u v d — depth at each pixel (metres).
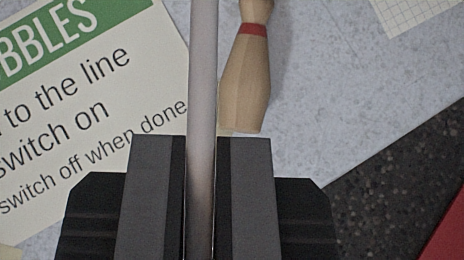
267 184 0.131
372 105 0.600
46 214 0.592
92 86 0.594
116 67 0.594
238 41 0.579
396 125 0.601
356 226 1.342
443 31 0.602
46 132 0.593
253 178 0.133
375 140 0.600
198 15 0.144
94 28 0.594
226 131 0.596
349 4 0.600
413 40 0.601
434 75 0.602
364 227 1.343
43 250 0.592
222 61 0.597
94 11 0.594
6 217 0.591
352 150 0.599
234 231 0.122
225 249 0.118
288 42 0.599
